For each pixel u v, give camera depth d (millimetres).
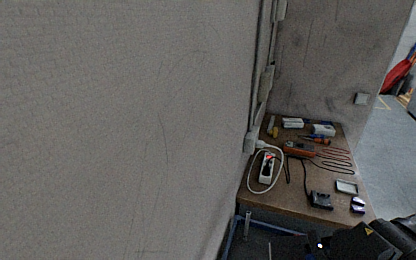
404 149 2980
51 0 114
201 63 321
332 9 1309
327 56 1429
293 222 916
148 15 190
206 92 362
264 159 1106
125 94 179
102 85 155
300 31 1414
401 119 3850
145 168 227
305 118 1654
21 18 103
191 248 437
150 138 226
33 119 116
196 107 332
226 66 450
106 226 185
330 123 1573
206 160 430
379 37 1298
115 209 192
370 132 3405
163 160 261
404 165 2659
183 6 244
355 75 1427
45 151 125
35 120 117
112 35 156
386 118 3880
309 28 1391
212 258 673
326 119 1617
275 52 1520
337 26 1339
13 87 105
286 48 1486
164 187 276
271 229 835
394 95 4966
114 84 166
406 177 2461
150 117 219
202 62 324
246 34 579
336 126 1541
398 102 4593
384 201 2137
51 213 135
